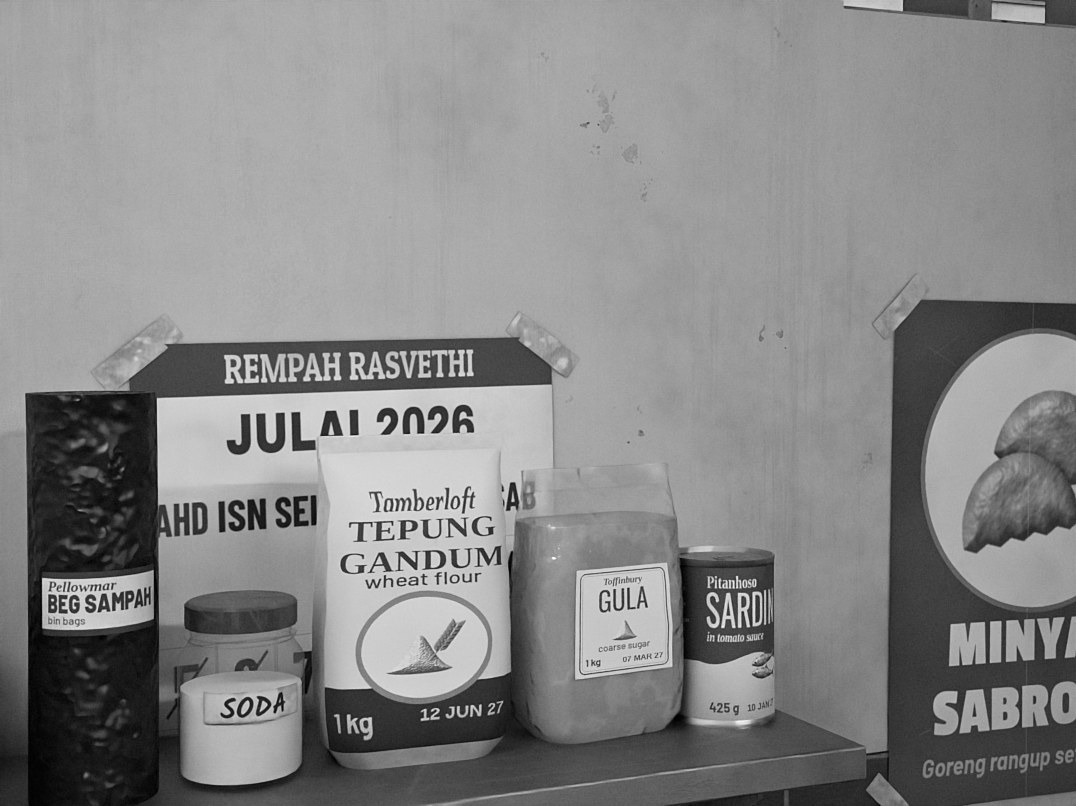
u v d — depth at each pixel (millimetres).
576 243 1074
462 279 1039
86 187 934
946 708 1226
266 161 979
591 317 1082
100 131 936
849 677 1187
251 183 976
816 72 1153
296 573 996
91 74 933
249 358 978
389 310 1018
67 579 805
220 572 976
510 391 1056
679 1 1101
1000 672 1248
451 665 893
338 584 875
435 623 889
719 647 974
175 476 962
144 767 830
